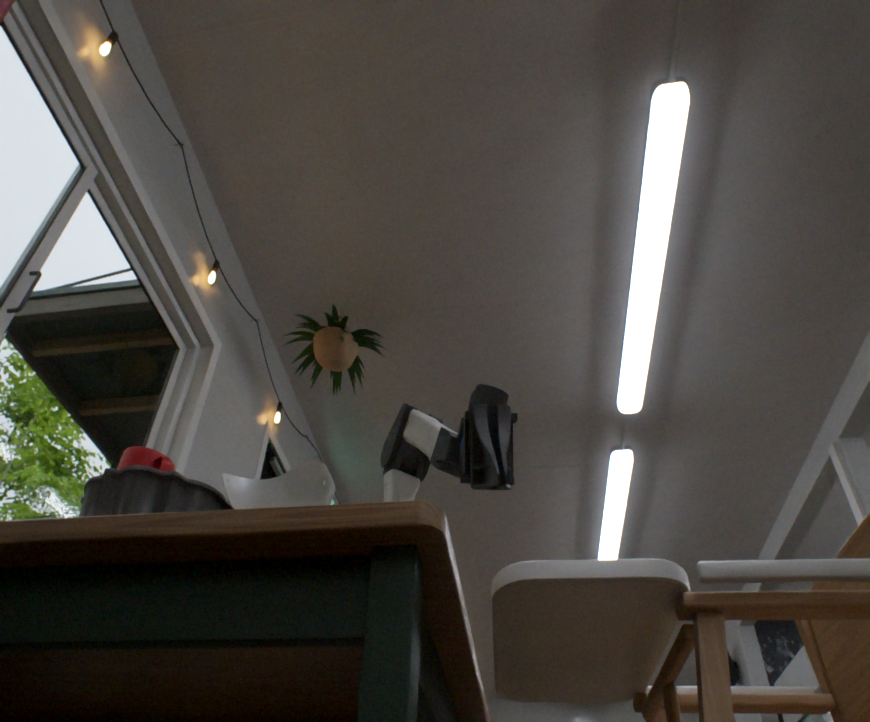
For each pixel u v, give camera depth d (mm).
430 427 1115
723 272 2655
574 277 2709
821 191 2371
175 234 2202
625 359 2957
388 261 2691
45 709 1157
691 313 2822
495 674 964
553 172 2365
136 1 2002
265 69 2138
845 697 923
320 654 892
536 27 2009
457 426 3459
